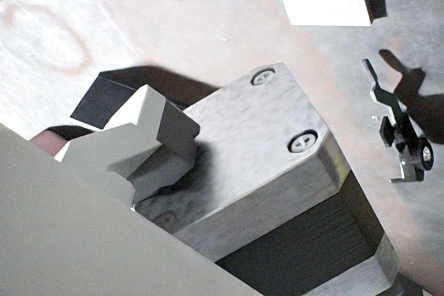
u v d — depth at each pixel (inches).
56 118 20.38
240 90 6.18
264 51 14.28
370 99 14.11
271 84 5.99
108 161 4.58
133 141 4.96
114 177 4.51
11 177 3.47
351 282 5.62
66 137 21.09
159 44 15.54
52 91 19.21
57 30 16.76
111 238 3.69
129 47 16.10
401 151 13.44
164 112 5.53
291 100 5.63
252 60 14.67
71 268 3.38
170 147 5.28
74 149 4.42
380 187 16.40
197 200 5.23
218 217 5.05
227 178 5.25
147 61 16.25
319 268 5.48
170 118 5.53
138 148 4.95
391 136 13.51
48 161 3.76
